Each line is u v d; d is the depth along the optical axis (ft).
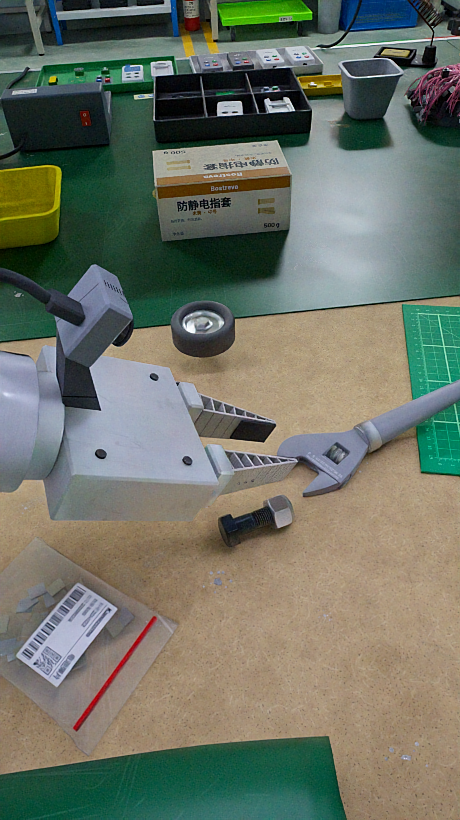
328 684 1.145
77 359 0.899
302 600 1.267
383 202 2.472
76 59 12.237
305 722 1.100
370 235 2.291
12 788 0.890
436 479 1.477
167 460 1.059
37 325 1.966
